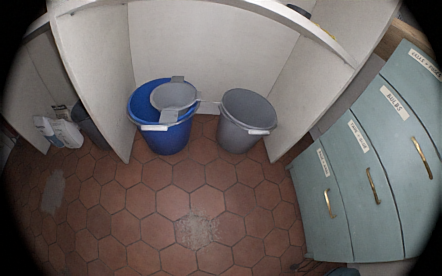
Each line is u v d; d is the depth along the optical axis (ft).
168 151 1.939
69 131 1.225
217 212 1.761
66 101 1.462
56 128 1.034
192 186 1.898
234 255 1.416
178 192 1.790
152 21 1.085
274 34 1.468
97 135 1.379
